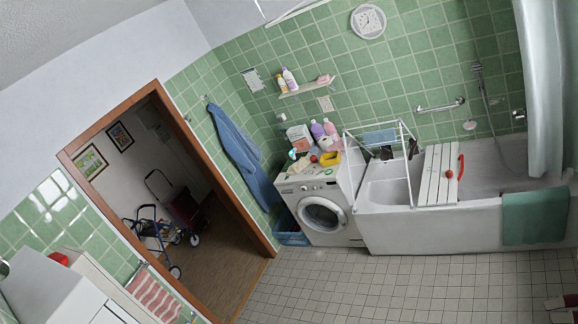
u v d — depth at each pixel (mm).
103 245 1923
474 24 1889
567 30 1190
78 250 1198
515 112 2095
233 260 3548
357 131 2855
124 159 4011
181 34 2678
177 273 3689
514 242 1906
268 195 3177
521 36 1287
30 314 503
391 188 2849
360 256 2775
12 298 609
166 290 2245
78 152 3513
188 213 4235
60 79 1812
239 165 2943
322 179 2499
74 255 1170
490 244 2051
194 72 2747
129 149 4087
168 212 4285
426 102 2404
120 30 2199
